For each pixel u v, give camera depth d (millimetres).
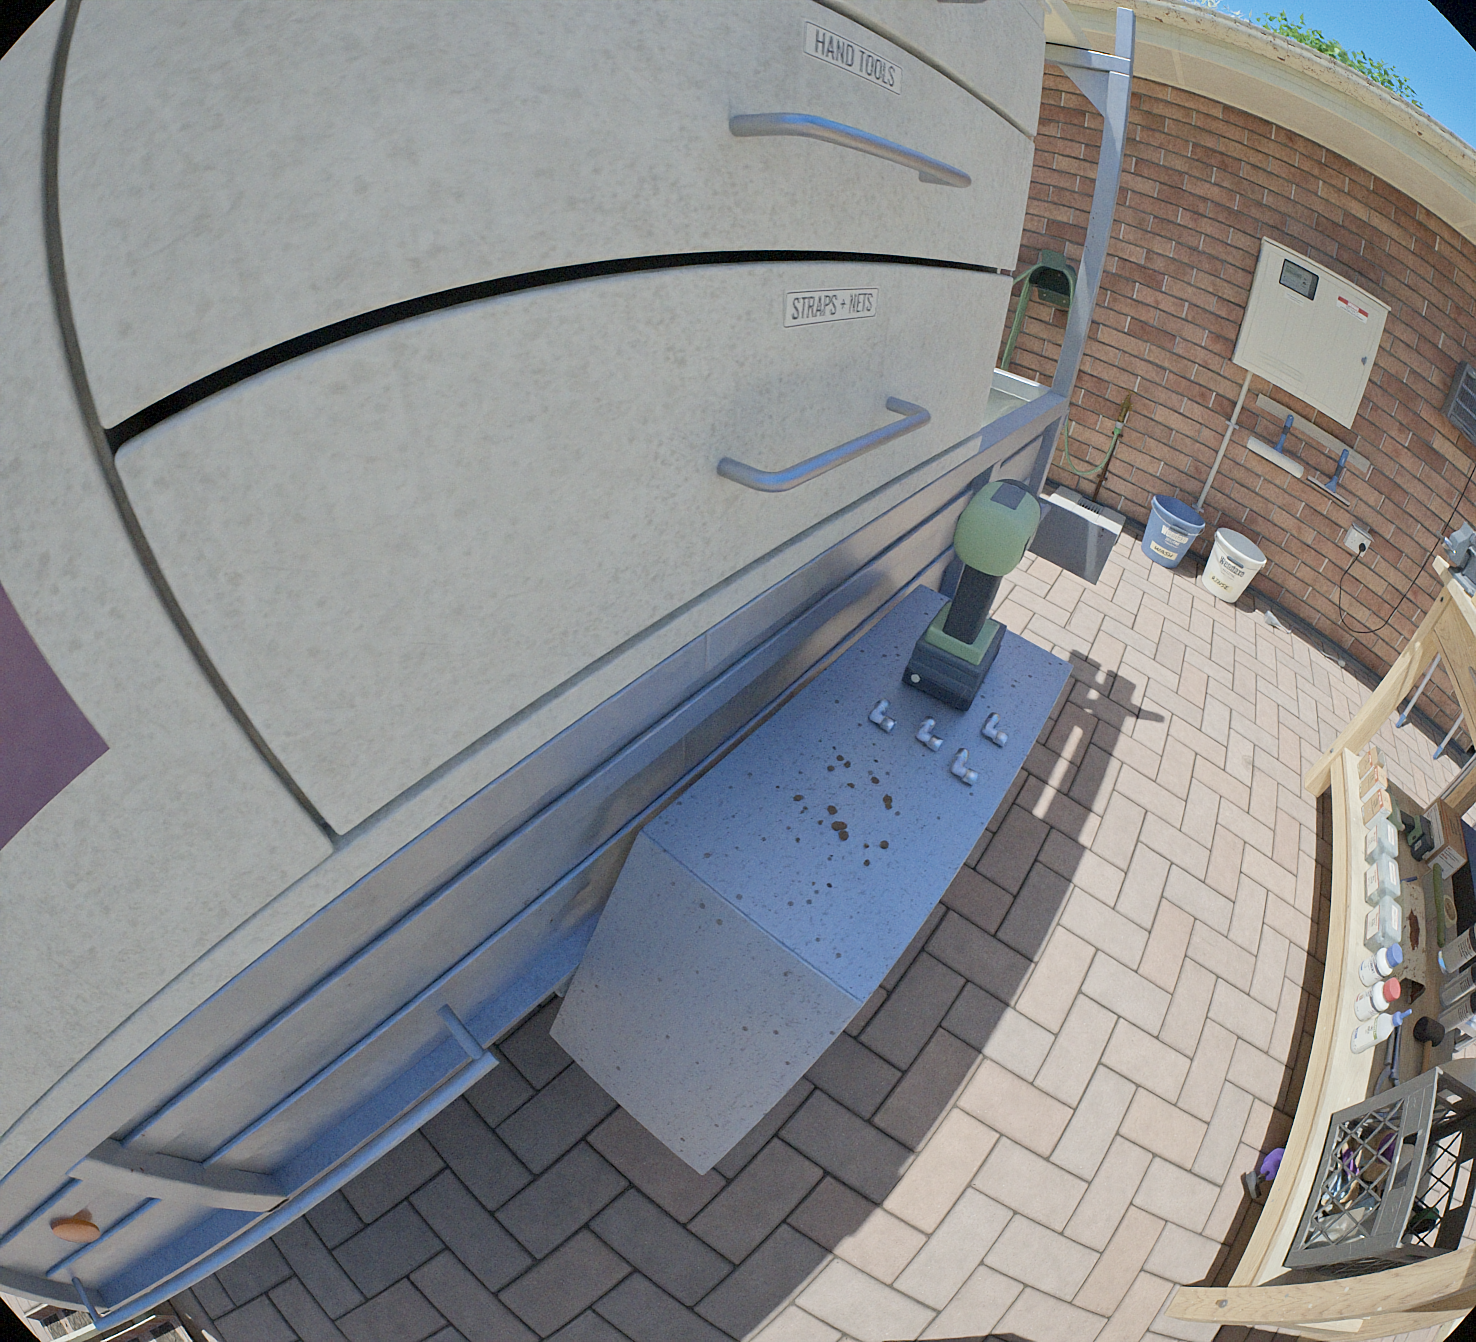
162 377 97
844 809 495
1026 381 1038
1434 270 677
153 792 144
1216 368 1765
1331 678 1738
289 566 164
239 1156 247
